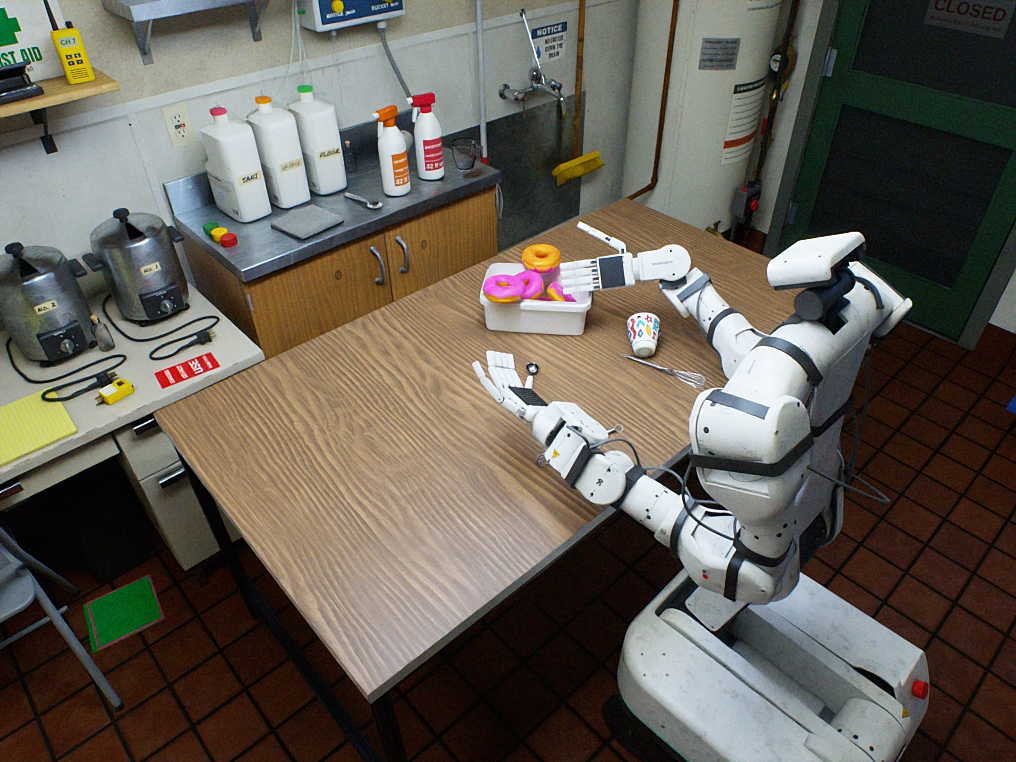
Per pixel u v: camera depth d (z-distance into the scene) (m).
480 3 2.410
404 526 1.289
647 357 1.675
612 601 2.081
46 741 1.762
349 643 1.108
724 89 2.818
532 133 2.971
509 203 3.078
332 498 1.341
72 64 1.556
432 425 1.497
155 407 1.676
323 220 2.000
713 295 1.589
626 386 1.593
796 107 3.127
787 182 3.310
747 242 3.629
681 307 1.617
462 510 1.317
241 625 2.023
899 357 2.986
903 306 1.184
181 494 1.874
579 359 1.670
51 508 2.067
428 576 1.205
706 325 1.584
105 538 2.037
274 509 1.321
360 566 1.221
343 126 2.347
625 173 3.309
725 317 1.550
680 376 1.619
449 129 2.661
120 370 1.758
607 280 1.663
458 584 1.192
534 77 2.718
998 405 2.741
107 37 1.758
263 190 2.008
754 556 1.056
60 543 2.249
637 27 2.929
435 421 1.507
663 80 2.866
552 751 1.748
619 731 1.731
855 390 2.817
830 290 1.023
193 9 1.672
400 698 1.858
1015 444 2.572
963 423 2.663
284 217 2.016
